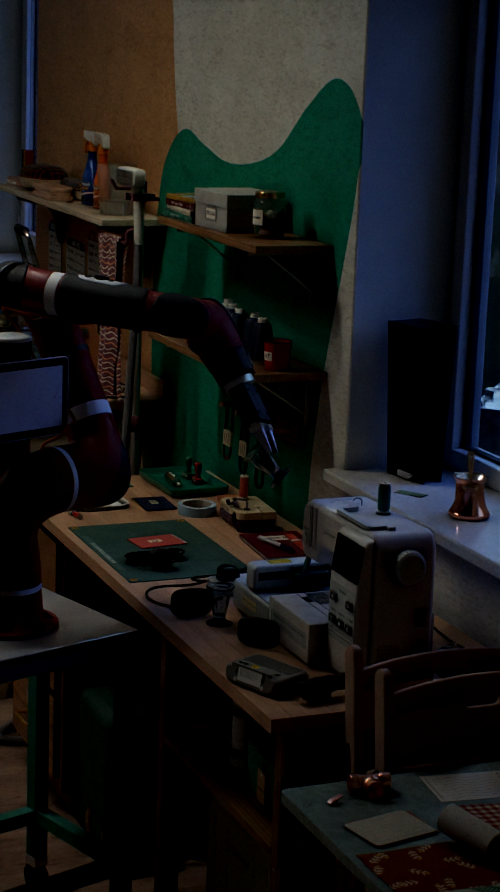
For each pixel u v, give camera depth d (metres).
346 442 4.331
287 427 4.600
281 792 3.332
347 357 4.300
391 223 4.252
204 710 4.476
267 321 4.454
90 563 4.238
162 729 3.917
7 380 3.722
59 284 3.724
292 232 4.559
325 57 4.334
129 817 3.955
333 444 4.394
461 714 3.249
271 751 3.648
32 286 3.740
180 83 5.235
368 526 3.434
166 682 3.887
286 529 4.534
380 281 4.273
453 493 4.158
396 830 2.876
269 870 3.668
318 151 4.395
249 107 4.775
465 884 2.707
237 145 4.863
